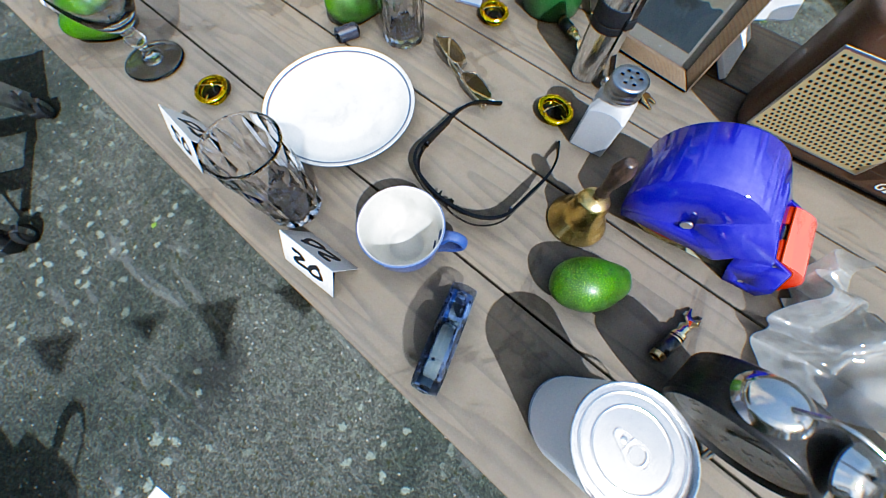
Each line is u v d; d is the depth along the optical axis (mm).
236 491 901
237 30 488
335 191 391
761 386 205
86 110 1373
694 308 341
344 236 370
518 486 286
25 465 923
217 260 1138
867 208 382
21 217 1197
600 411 211
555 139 417
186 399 982
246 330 1054
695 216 301
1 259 1140
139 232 1175
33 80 1432
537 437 277
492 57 468
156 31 487
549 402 261
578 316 338
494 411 307
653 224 340
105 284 1108
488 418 305
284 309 1077
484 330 333
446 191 391
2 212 1204
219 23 494
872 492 180
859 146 351
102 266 1130
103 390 991
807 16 1570
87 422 961
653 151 334
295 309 1077
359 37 482
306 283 351
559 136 419
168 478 912
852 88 320
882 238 369
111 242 1162
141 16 499
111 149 1303
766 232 274
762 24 1551
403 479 910
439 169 402
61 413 969
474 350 326
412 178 397
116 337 1046
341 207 383
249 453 933
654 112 433
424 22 493
